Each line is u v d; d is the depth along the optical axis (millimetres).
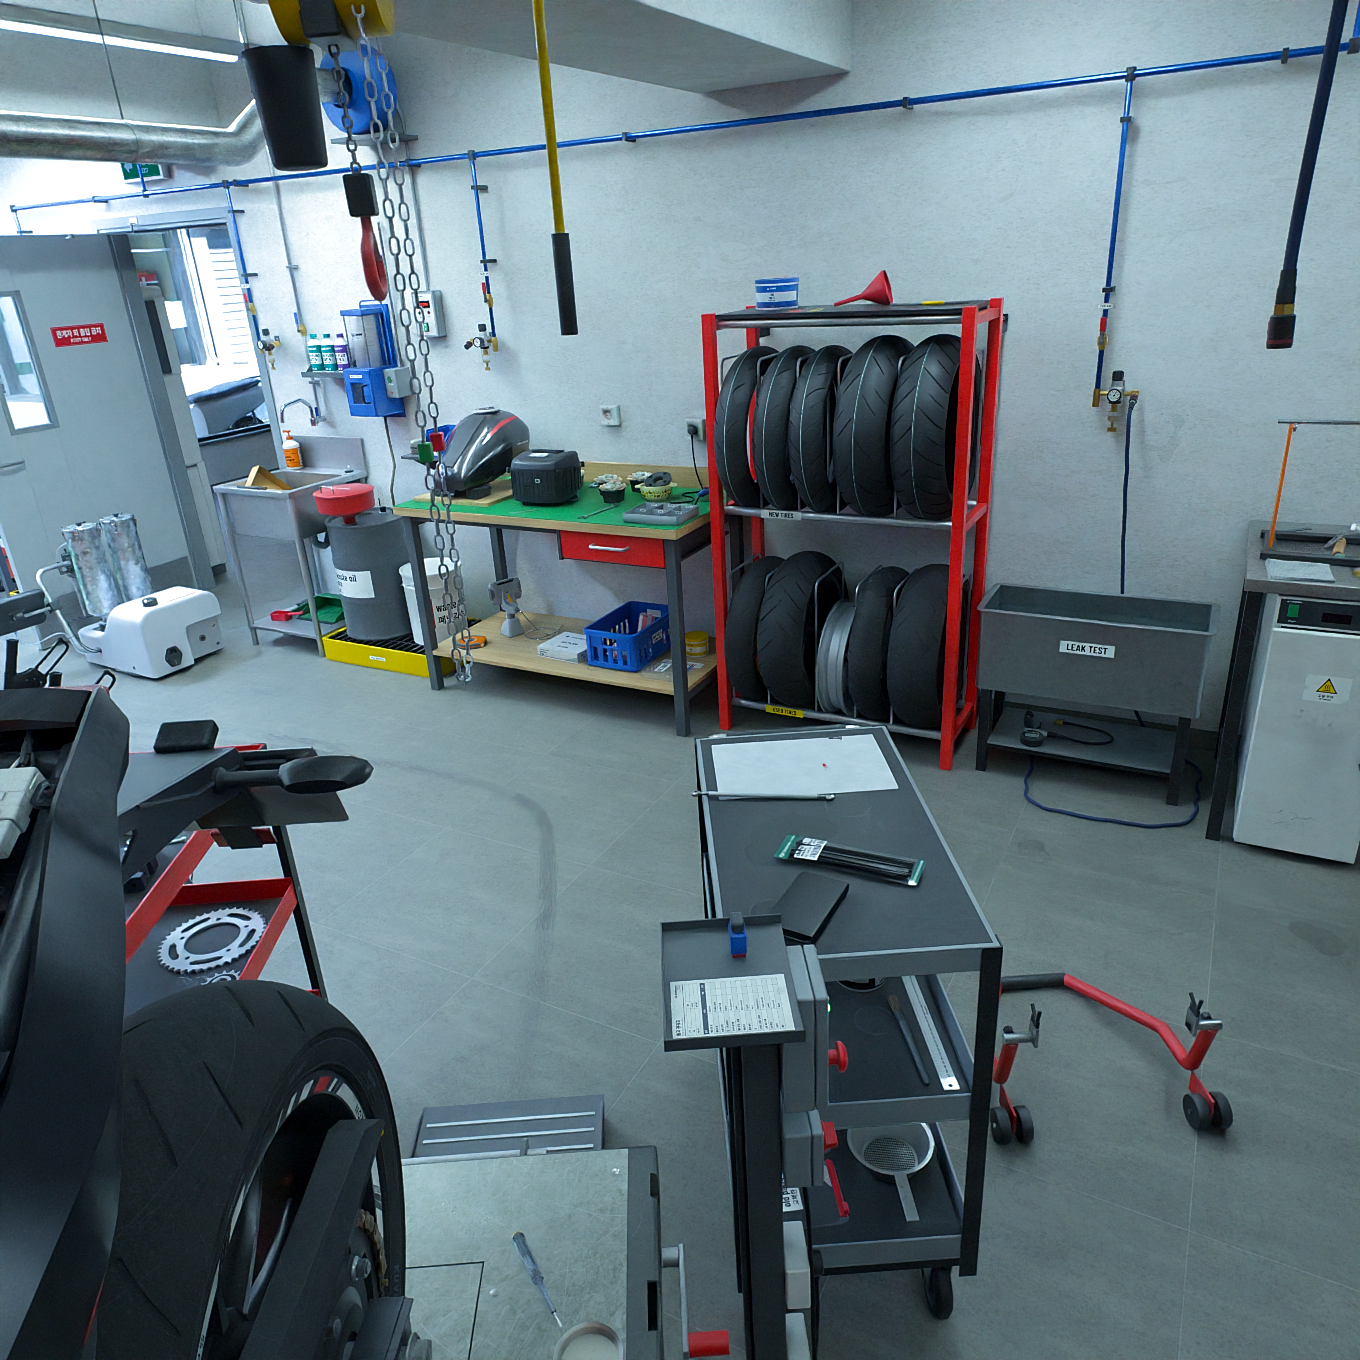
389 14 1448
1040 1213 2046
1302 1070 2348
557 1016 2650
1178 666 3250
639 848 3370
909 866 1665
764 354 3635
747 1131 1401
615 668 4282
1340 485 3268
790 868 1710
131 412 5786
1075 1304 1871
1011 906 2970
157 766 798
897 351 3367
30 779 569
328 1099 951
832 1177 1883
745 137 3744
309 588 5055
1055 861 3168
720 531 3820
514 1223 1307
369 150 4541
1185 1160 2142
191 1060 750
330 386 5180
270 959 2939
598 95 3949
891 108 3478
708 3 2599
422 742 4211
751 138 3735
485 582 5177
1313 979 2622
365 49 4139
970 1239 1733
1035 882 3072
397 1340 830
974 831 3351
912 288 3663
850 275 3749
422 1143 2240
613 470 4522
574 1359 1132
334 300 4957
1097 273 3369
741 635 3852
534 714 4404
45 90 4181
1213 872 3070
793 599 3754
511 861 3342
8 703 604
